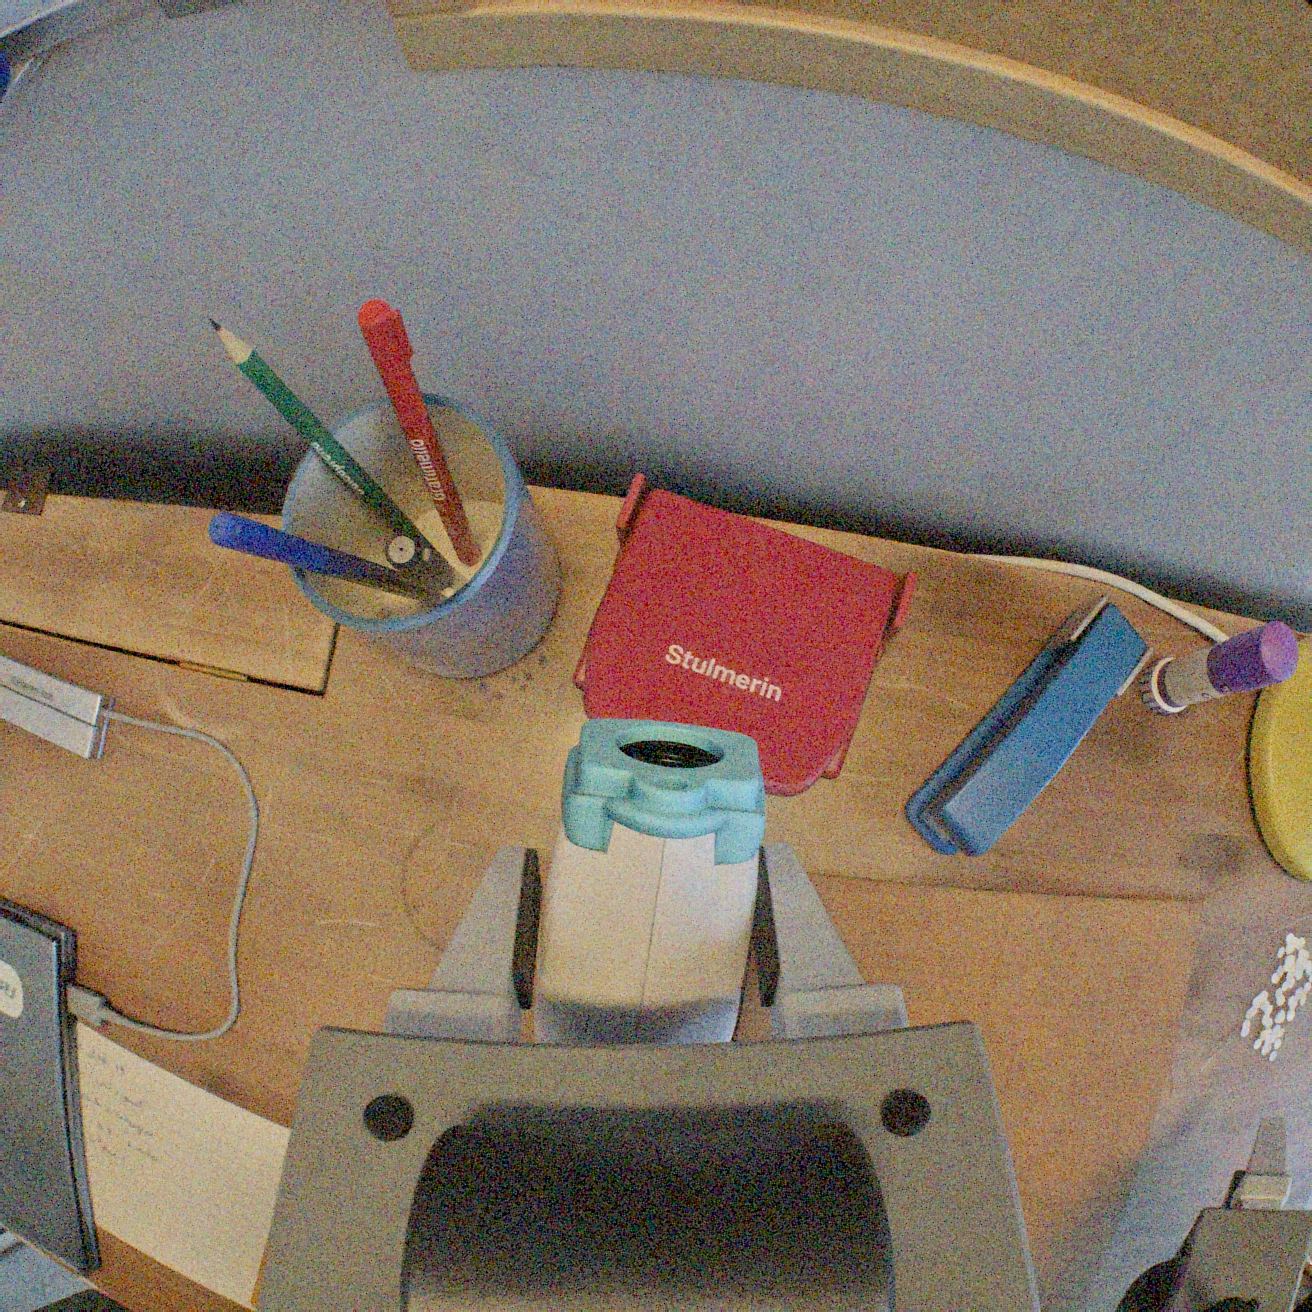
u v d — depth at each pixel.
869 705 0.332
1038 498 0.315
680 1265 0.059
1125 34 0.089
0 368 0.319
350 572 0.264
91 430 0.407
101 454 0.451
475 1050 0.097
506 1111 0.090
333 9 0.126
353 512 0.301
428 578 0.219
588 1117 0.089
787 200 0.180
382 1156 0.083
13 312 0.261
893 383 0.257
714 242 0.203
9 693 0.340
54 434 0.418
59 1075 0.297
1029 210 0.159
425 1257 0.058
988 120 0.118
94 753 0.337
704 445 0.336
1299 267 0.136
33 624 0.360
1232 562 0.320
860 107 0.142
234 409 0.361
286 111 0.160
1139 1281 0.192
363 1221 0.075
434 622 0.248
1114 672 0.289
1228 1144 0.278
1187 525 0.298
